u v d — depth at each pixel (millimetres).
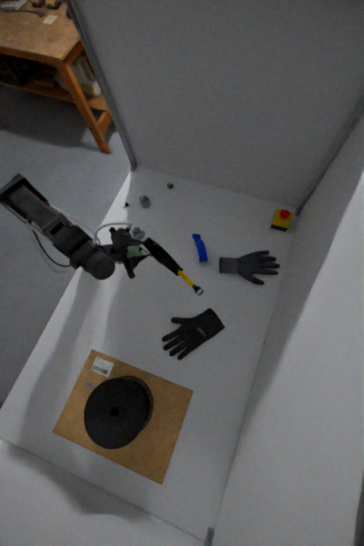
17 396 877
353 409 285
